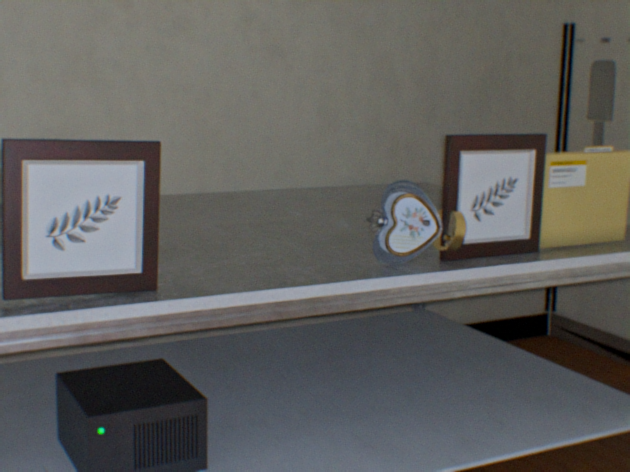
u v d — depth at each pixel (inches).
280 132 125.70
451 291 76.92
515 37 142.49
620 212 89.62
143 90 115.55
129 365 87.48
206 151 120.96
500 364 111.12
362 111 131.42
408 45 133.33
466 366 110.09
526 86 145.13
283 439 87.43
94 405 77.13
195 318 66.43
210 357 111.32
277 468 81.12
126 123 115.19
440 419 93.28
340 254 81.53
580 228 87.42
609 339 143.93
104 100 113.39
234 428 89.81
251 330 128.56
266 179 125.85
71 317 61.28
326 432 89.33
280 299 68.68
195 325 66.14
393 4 130.99
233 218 99.26
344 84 129.29
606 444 110.71
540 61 145.67
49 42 109.12
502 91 142.99
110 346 118.98
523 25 142.86
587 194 87.09
